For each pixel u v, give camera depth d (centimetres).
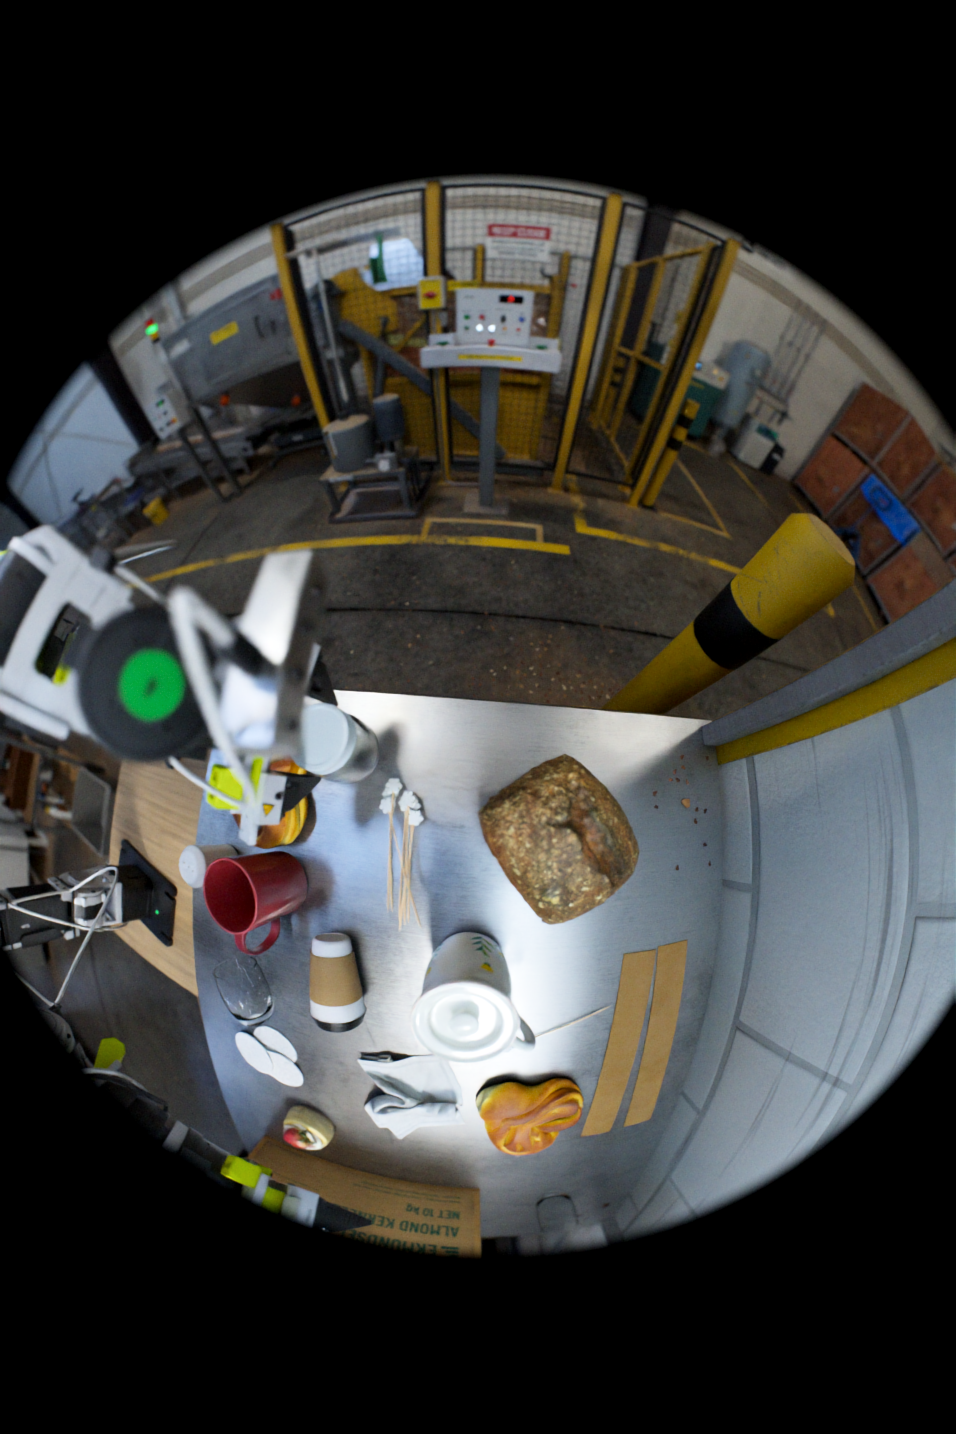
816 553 21.7
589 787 27.5
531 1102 17.6
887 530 145.2
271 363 84.3
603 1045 23.0
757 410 200.8
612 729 37.0
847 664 15.2
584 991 26.0
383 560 149.2
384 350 93.2
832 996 9.8
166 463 146.6
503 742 35.9
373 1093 18.8
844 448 156.7
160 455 135.6
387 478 181.9
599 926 28.9
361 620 135.0
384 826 31.9
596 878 23.5
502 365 80.4
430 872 30.5
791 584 27.3
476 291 49.2
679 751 36.3
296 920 27.2
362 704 36.7
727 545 178.2
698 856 31.7
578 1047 23.0
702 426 244.8
